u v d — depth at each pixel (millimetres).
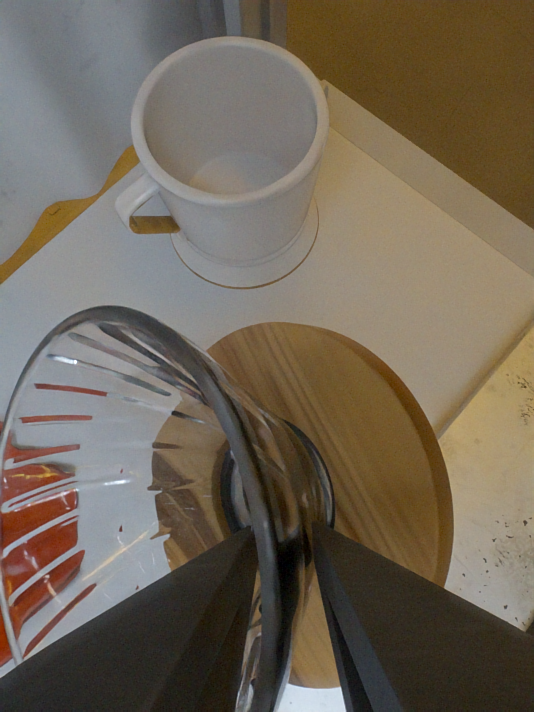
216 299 329
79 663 58
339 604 80
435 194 350
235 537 103
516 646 55
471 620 61
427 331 320
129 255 339
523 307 323
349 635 73
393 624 62
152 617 69
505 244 339
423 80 1379
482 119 1341
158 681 54
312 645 154
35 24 246
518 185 1285
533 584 268
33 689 53
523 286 327
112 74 306
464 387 310
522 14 1433
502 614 265
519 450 287
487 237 340
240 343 179
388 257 335
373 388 144
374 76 1386
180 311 327
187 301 329
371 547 143
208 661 71
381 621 63
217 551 94
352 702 78
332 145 359
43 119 281
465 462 286
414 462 135
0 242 325
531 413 293
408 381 312
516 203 1271
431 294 327
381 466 141
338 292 329
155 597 75
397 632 60
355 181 351
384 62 1398
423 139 1328
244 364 177
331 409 153
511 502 280
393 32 1425
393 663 54
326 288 330
